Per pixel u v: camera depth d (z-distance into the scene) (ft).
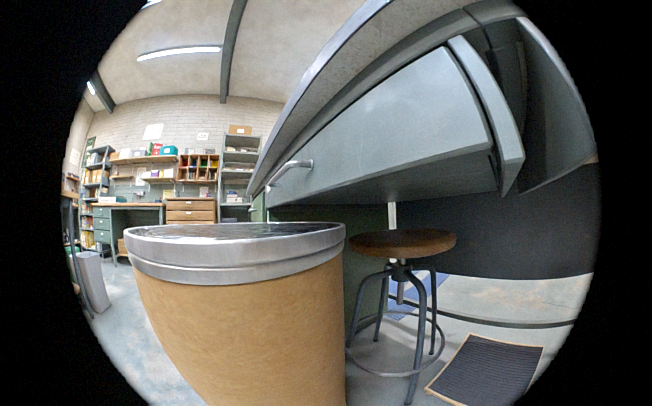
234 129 6.606
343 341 0.754
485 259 1.487
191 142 6.353
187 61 3.708
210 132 6.947
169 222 4.407
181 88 5.200
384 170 0.386
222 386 0.247
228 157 6.845
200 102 6.474
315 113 0.705
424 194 1.351
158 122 5.008
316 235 0.536
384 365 1.485
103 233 1.922
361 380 1.264
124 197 3.818
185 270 0.290
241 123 7.935
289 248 0.450
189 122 6.200
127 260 3.358
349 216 2.399
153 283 0.257
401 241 1.162
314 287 0.537
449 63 0.198
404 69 0.296
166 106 5.177
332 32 4.383
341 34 0.321
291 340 0.427
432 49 0.225
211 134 6.983
